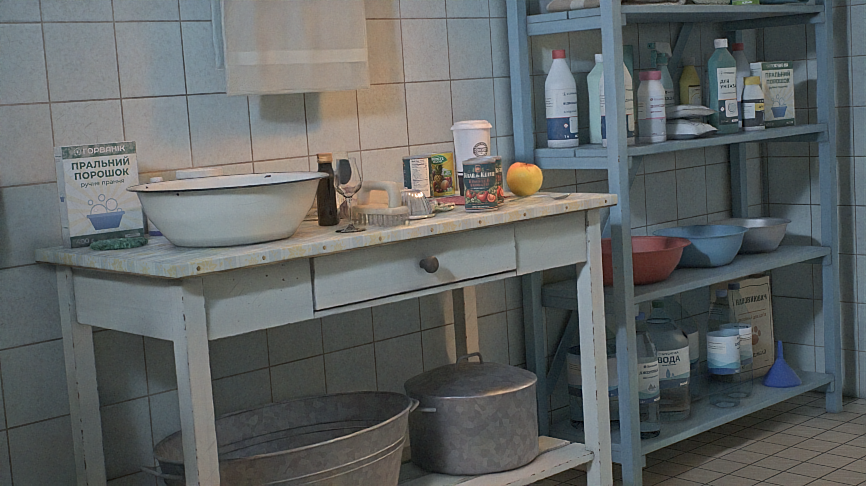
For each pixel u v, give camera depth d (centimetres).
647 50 360.0
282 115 274.0
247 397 271.0
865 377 385.6
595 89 327.0
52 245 238.9
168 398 257.6
